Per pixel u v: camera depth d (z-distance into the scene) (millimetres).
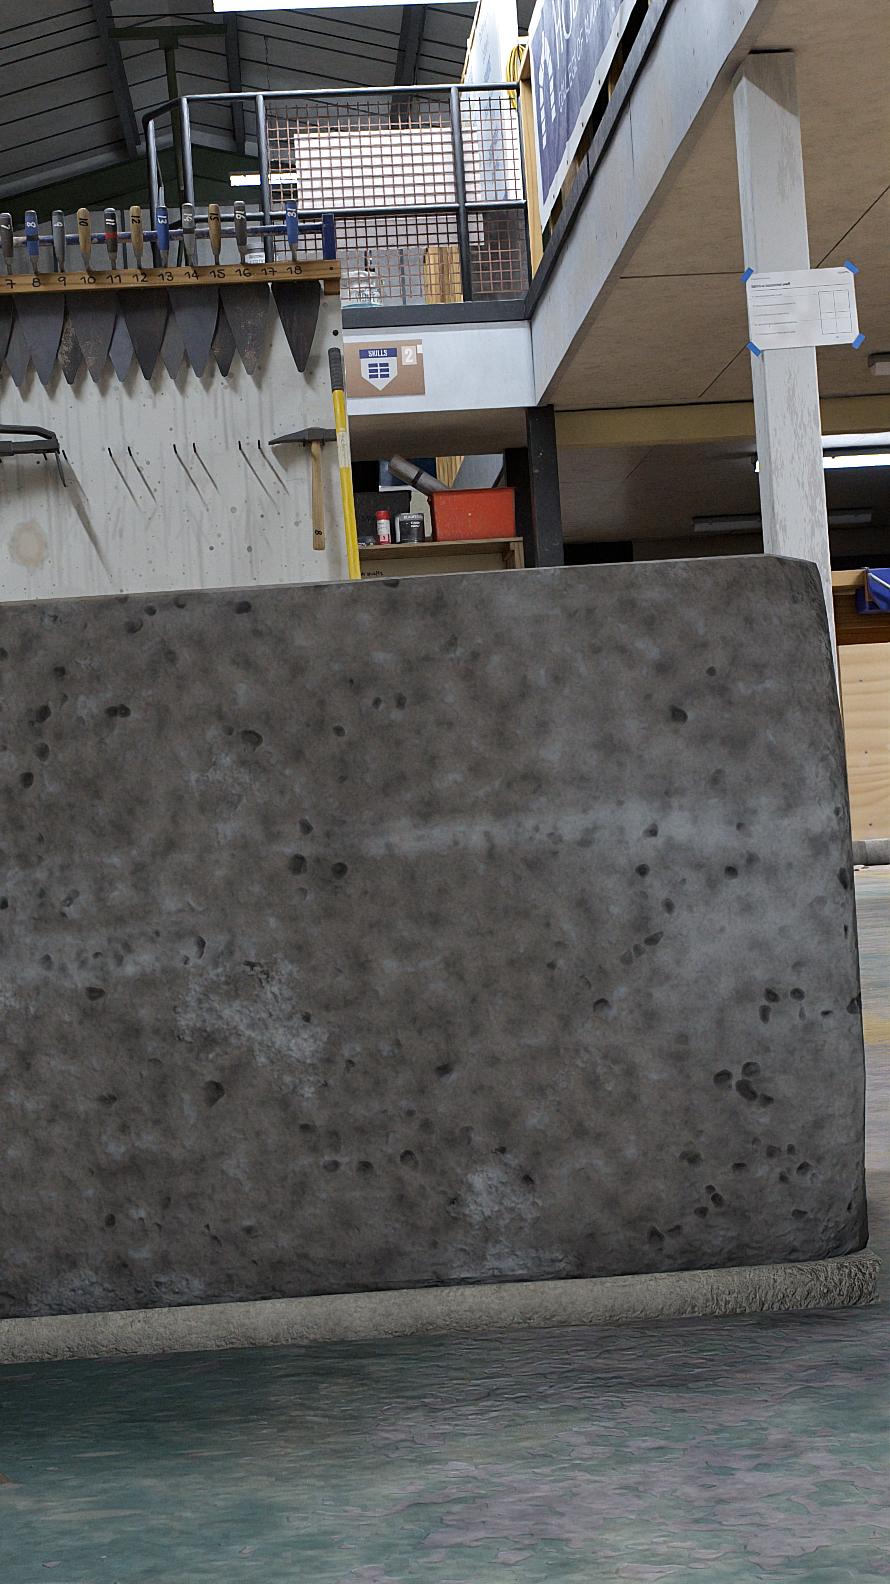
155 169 10900
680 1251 646
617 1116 646
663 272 8354
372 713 648
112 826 645
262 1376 607
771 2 5564
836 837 649
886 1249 725
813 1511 459
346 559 5462
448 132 10742
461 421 11064
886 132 6795
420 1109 645
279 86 17523
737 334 9492
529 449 10790
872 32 5903
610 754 648
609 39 7803
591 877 647
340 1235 644
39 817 645
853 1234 653
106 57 16372
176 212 19011
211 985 645
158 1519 483
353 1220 644
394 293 19120
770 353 5967
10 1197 643
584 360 9812
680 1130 646
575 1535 453
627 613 649
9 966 644
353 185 10701
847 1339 606
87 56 16707
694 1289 647
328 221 5493
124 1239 643
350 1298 644
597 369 10024
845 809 653
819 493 5966
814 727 650
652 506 14539
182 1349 643
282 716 647
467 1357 613
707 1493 476
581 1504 474
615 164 7896
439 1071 645
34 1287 642
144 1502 496
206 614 647
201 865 646
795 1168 646
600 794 648
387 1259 644
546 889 647
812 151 6943
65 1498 503
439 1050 646
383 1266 644
